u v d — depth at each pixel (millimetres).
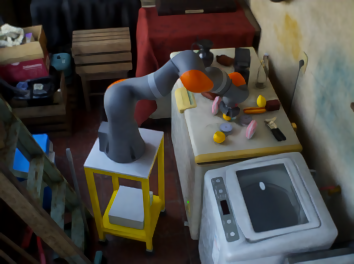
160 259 2935
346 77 2148
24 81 3389
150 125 3904
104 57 3602
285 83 2990
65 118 3603
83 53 3540
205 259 2606
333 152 2367
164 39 3270
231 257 1982
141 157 2459
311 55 2530
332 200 2429
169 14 3481
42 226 2413
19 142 2524
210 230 2331
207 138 2528
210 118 2655
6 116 2373
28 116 3517
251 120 2618
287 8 2818
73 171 2484
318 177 2591
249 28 3368
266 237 1991
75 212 2976
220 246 2085
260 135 2560
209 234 2376
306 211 2064
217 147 2477
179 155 3253
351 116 2136
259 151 2462
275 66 3155
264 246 1976
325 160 2476
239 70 2649
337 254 2046
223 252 2018
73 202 2995
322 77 2416
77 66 3625
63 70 3745
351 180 2193
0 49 3160
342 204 2312
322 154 2509
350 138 2166
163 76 2133
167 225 3137
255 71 3031
